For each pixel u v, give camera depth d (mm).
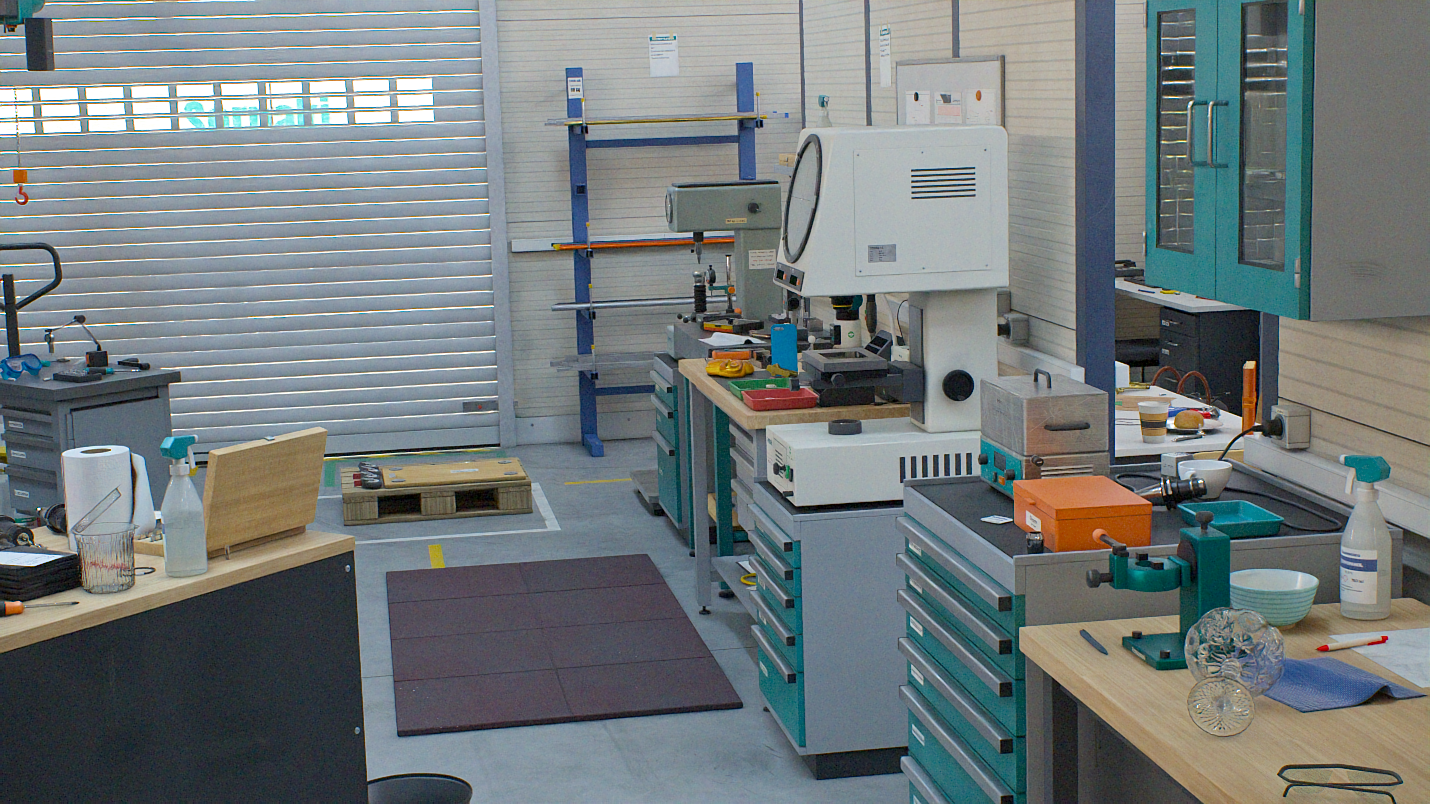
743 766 5545
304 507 4330
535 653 6637
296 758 4228
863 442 5410
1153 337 11146
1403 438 3736
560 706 6063
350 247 10288
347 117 10192
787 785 5386
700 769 5532
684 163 10567
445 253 10373
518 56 10343
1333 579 3576
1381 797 2610
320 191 10226
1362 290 3516
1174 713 2969
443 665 6533
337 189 10247
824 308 8337
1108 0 5208
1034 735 3523
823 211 5265
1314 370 4061
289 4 10066
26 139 9950
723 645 6736
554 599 7326
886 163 5273
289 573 4178
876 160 5267
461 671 6460
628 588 7451
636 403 10709
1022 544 3612
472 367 10490
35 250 10035
